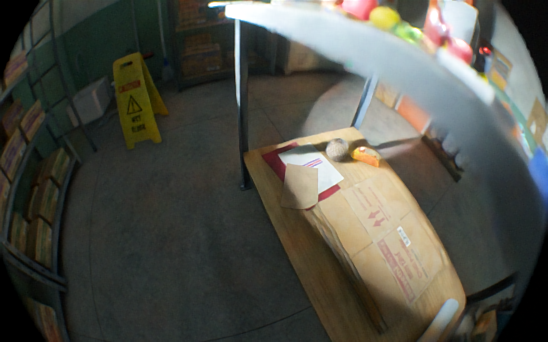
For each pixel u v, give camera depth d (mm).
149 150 1077
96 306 399
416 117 1480
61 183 656
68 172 742
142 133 1048
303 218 629
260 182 715
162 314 502
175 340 435
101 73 1337
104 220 718
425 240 514
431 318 326
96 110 1266
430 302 376
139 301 510
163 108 1267
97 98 1217
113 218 739
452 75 51
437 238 559
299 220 623
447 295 370
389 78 93
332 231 560
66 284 372
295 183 719
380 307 378
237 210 869
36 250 241
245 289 636
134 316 453
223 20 1231
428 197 972
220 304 582
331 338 360
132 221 754
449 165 1151
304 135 1253
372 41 92
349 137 937
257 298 615
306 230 600
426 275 421
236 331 512
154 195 871
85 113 1193
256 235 796
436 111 69
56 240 448
